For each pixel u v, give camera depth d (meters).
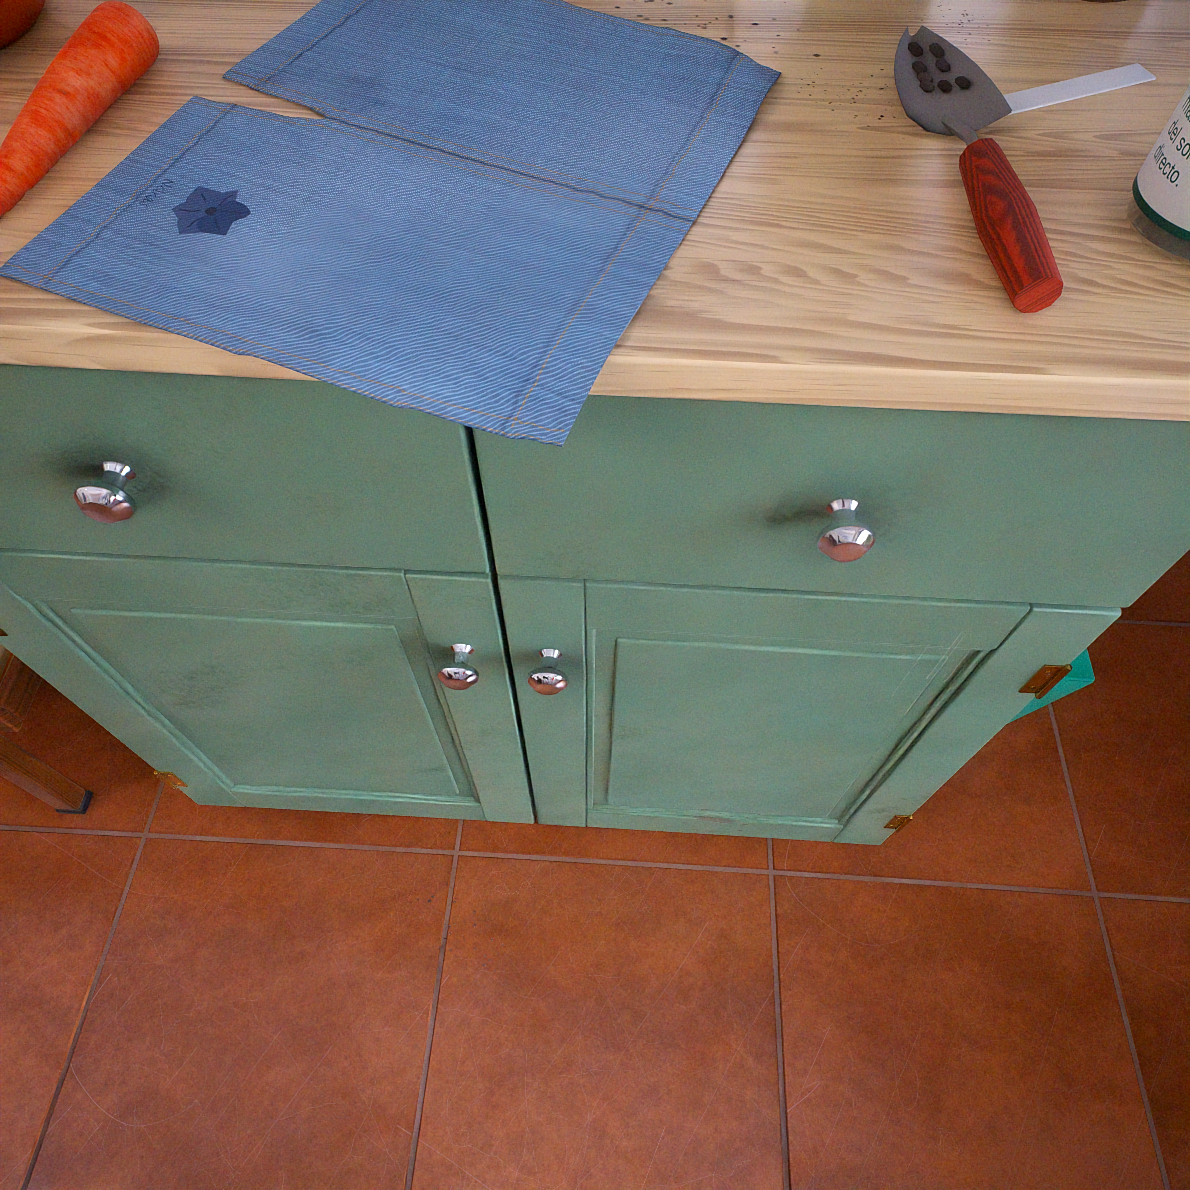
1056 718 1.143
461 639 0.611
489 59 0.470
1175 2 0.508
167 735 0.808
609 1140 0.895
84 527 0.518
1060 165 0.427
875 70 0.471
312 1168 0.881
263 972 0.975
